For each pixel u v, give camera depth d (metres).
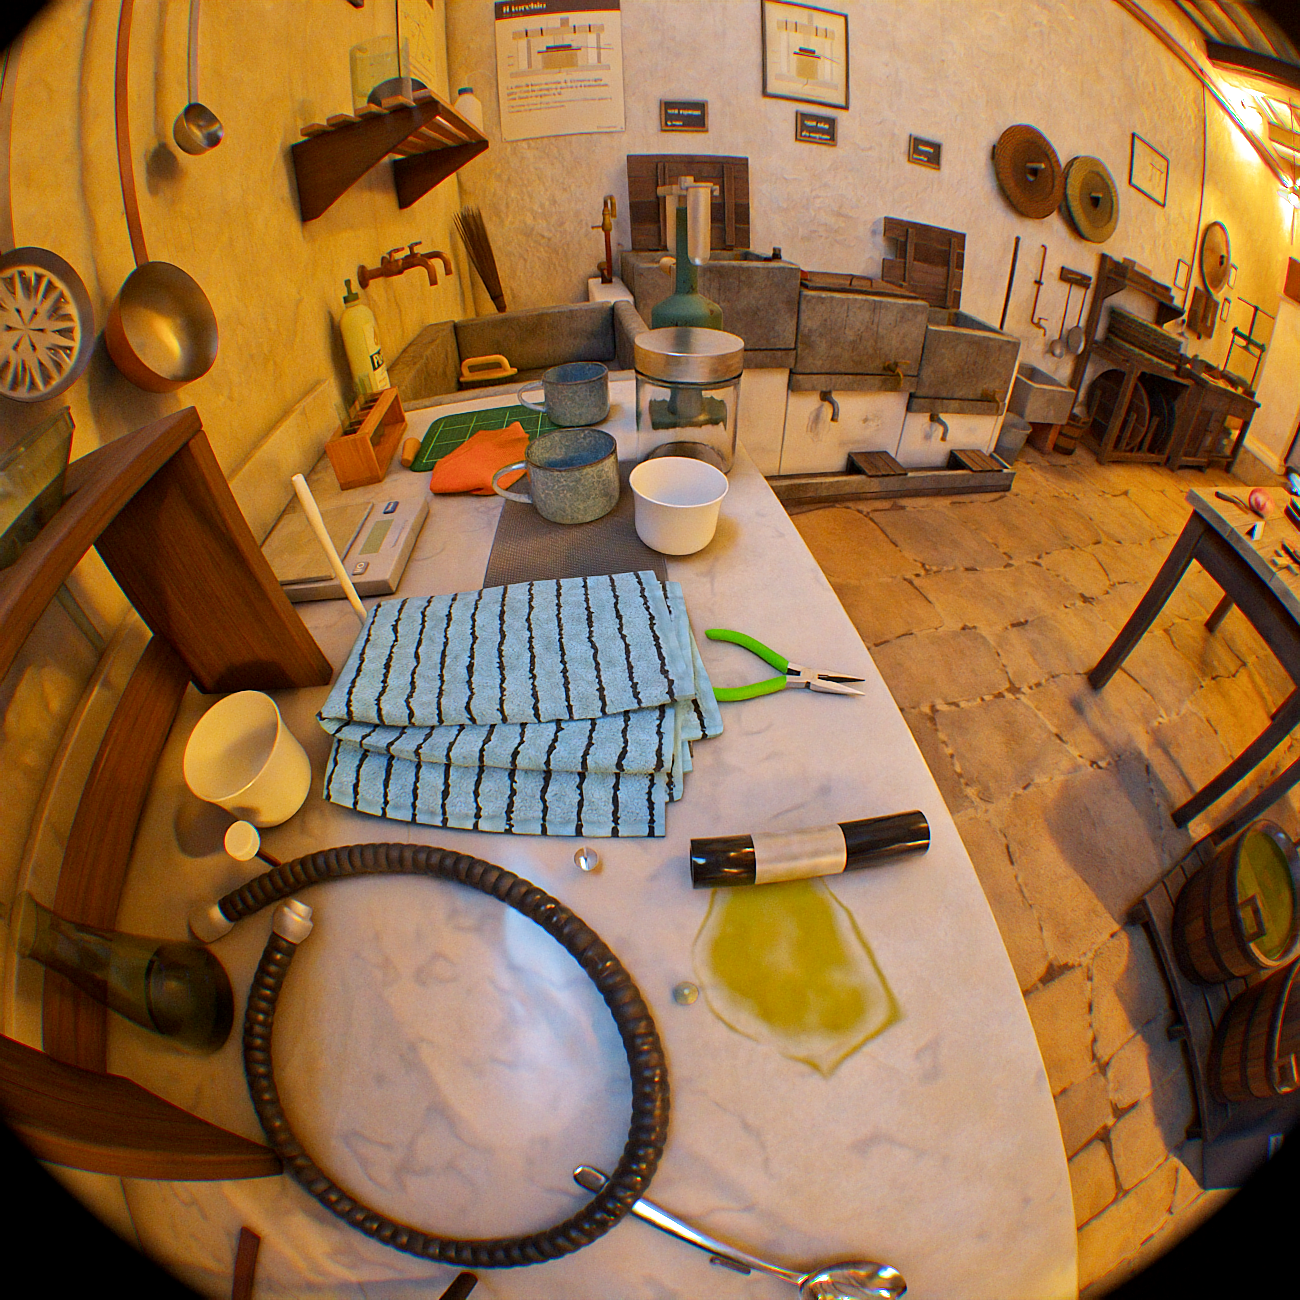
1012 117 1.443
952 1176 0.100
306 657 0.328
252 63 0.283
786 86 1.442
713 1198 0.116
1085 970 0.689
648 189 1.680
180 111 0.211
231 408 0.458
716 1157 0.135
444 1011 0.192
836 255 2.030
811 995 0.198
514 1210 0.107
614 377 0.811
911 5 1.067
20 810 0.130
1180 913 0.603
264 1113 0.109
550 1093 0.163
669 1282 0.073
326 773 0.278
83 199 0.146
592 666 0.323
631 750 0.285
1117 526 1.987
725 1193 0.118
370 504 0.498
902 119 1.538
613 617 0.354
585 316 1.317
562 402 0.630
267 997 0.165
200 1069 0.121
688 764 0.301
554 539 0.476
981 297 2.201
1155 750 1.082
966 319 2.085
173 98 0.189
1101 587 1.655
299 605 0.422
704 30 1.247
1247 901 0.392
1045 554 1.827
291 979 0.188
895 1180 0.108
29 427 0.167
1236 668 1.235
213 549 0.252
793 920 0.230
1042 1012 0.650
